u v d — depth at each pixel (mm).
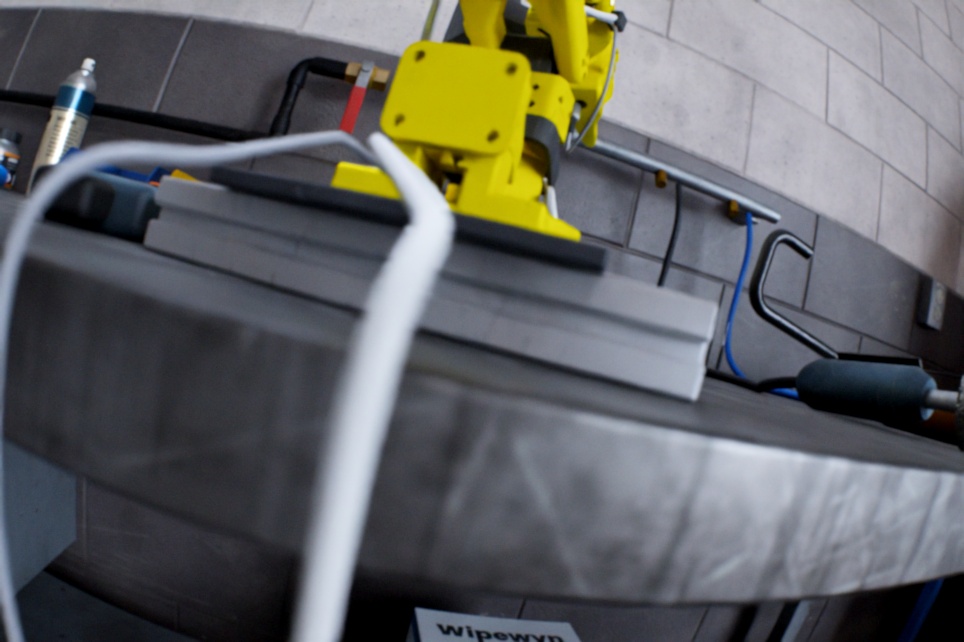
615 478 97
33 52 699
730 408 178
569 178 868
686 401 163
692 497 100
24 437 78
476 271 170
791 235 464
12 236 55
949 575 122
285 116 729
